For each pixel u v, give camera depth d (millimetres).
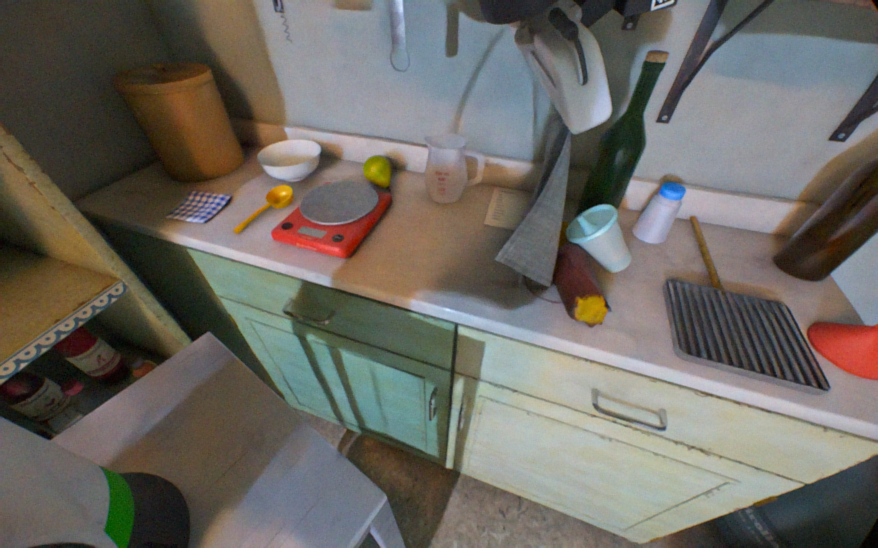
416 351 666
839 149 578
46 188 504
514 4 276
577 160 736
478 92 714
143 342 879
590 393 563
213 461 352
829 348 474
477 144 790
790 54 524
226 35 824
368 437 1233
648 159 686
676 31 550
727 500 636
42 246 651
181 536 298
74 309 574
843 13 477
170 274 877
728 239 667
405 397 830
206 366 432
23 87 684
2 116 666
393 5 480
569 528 1036
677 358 476
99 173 831
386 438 1088
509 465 893
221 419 383
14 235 664
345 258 619
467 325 565
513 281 588
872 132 549
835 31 492
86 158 802
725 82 570
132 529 261
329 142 899
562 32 259
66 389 637
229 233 690
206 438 368
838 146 576
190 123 761
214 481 339
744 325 513
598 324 520
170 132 756
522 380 606
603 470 729
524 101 695
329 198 704
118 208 759
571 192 763
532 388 612
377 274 602
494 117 737
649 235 652
